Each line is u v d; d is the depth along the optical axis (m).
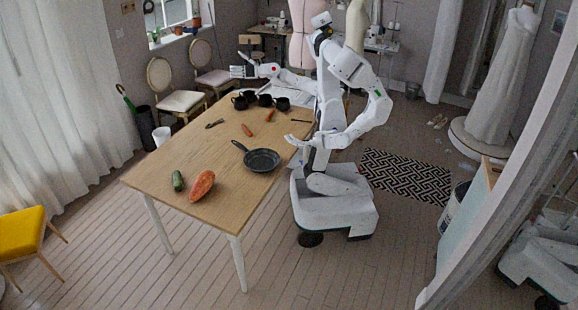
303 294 1.731
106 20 2.172
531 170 0.815
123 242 2.014
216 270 1.869
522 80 2.358
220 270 1.871
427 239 2.038
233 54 4.252
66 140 2.132
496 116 2.629
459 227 1.533
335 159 2.858
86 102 2.244
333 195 1.924
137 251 1.957
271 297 1.716
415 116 3.593
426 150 2.980
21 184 1.740
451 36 2.900
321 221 1.825
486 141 2.809
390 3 3.576
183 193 1.405
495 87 2.543
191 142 1.765
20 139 1.676
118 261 1.872
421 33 3.611
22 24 1.482
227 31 3.934
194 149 1.706
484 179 1.334
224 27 3.840
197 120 1.982
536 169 0.803
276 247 2.034
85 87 2.141
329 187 1.874
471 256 1.138
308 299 1.702
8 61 1.462
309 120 1.973
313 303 1.678
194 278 1.810
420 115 3.619
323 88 1.490
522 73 2.323
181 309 1.622
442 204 2.321
